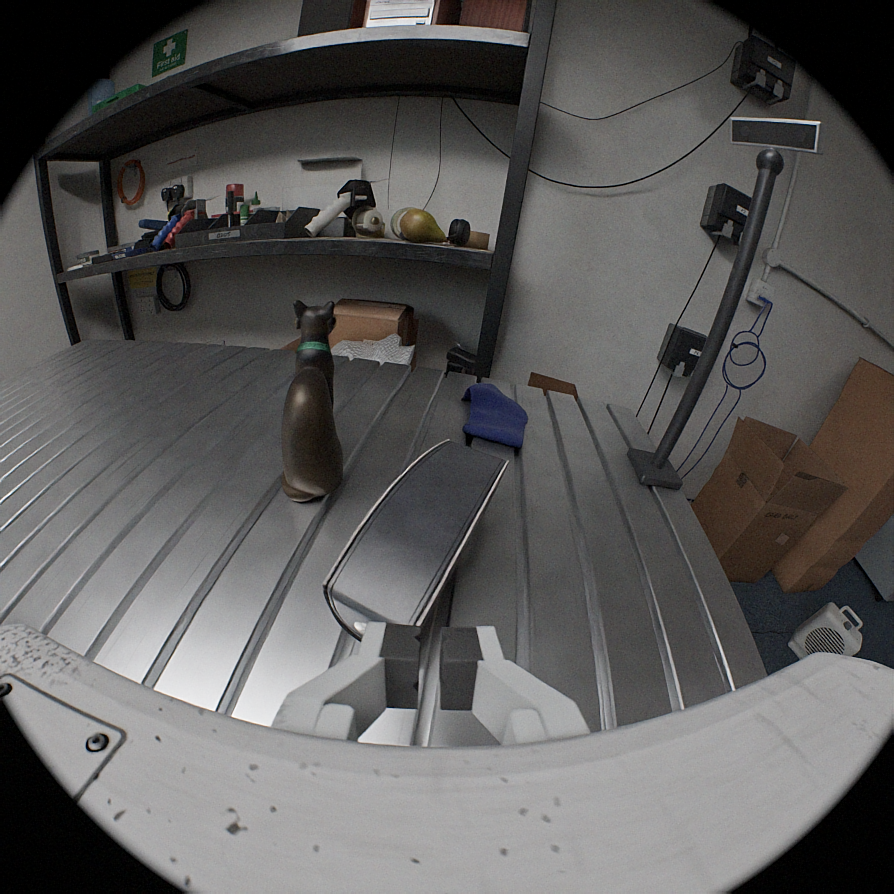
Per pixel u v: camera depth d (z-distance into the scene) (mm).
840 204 534
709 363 278
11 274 511
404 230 601
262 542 221
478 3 375
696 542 280
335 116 682
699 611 214
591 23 439
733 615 209
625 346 1030
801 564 976
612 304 957
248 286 1031
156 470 254
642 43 446
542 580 233
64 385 352
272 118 671
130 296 1052
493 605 211
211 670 138
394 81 568
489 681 64
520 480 341
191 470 265
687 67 457
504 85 550
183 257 648
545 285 957
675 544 284
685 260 825
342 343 779
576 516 304
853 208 519
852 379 800
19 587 116
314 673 155
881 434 665
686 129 581
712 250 741
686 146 614
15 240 476
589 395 1154
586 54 506
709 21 338
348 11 330
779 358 925
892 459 610
